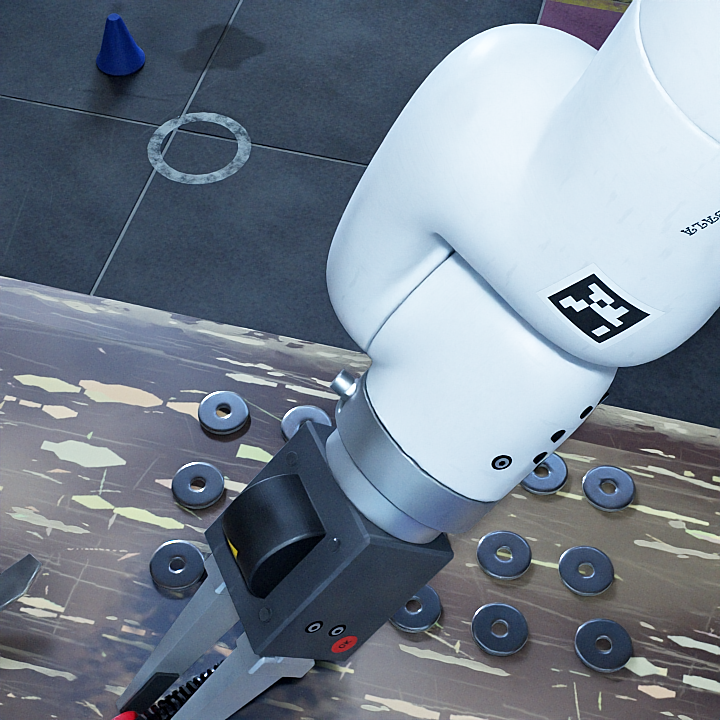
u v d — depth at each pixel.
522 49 0.436
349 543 0.542
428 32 2.247
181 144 2.078
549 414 0.509
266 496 0.559
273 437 0.786
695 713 0.684
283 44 2.226
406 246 0.486
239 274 1.915
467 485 0.528
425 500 0.531
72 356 0.822
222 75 2.177
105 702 0.686
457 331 0.509
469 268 0.513
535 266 0.434
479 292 0.508
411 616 0.713
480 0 2.300
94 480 0.767
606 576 0.728
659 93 0.365
